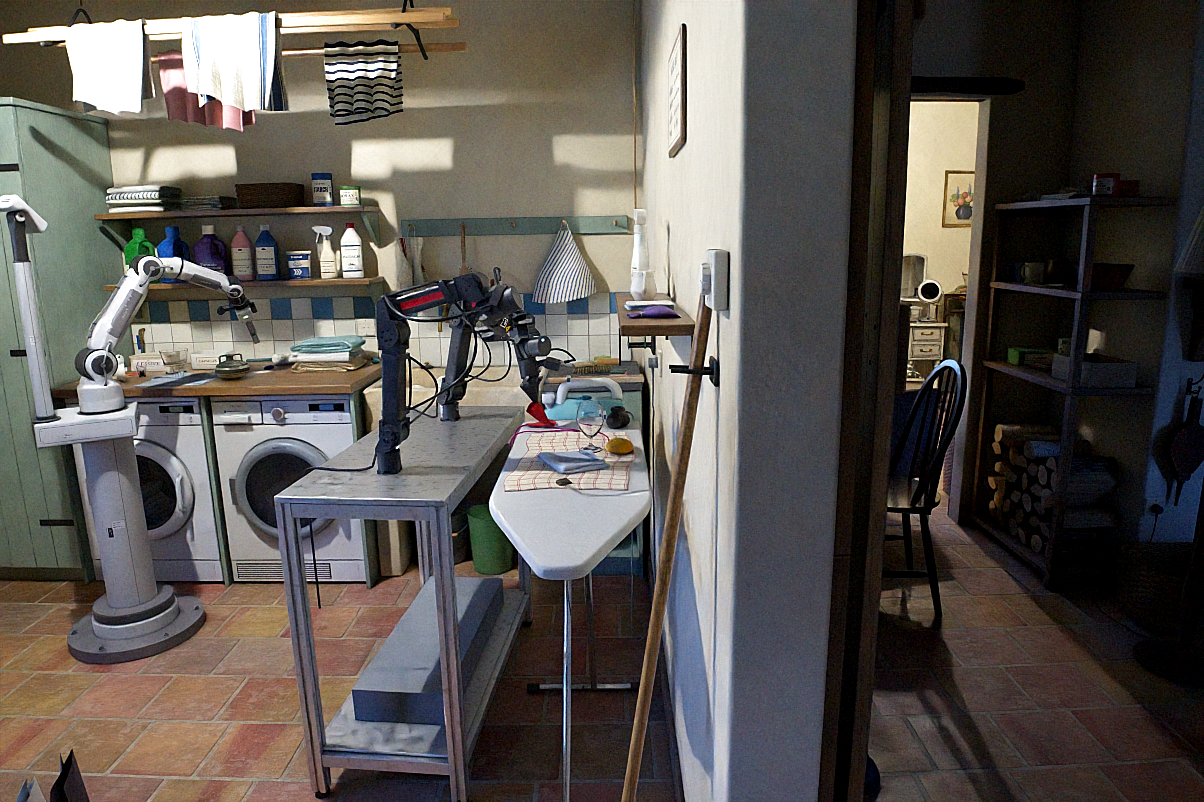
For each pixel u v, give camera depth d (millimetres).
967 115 6022
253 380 3123
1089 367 2883
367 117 2798
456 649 1849
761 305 1000
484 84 3363
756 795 1155
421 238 3438
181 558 3212
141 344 3555
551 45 3328
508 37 3322
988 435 3689
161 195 3267
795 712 1124
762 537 1067
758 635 1098
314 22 2352
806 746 1136
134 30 2345
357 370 3323
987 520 3634
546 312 3563
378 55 2718
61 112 3071
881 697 2378
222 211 3249
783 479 1049
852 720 1154
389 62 2733
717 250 1055
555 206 3472
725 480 1126
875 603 1099
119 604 2722
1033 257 3511
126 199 3264
